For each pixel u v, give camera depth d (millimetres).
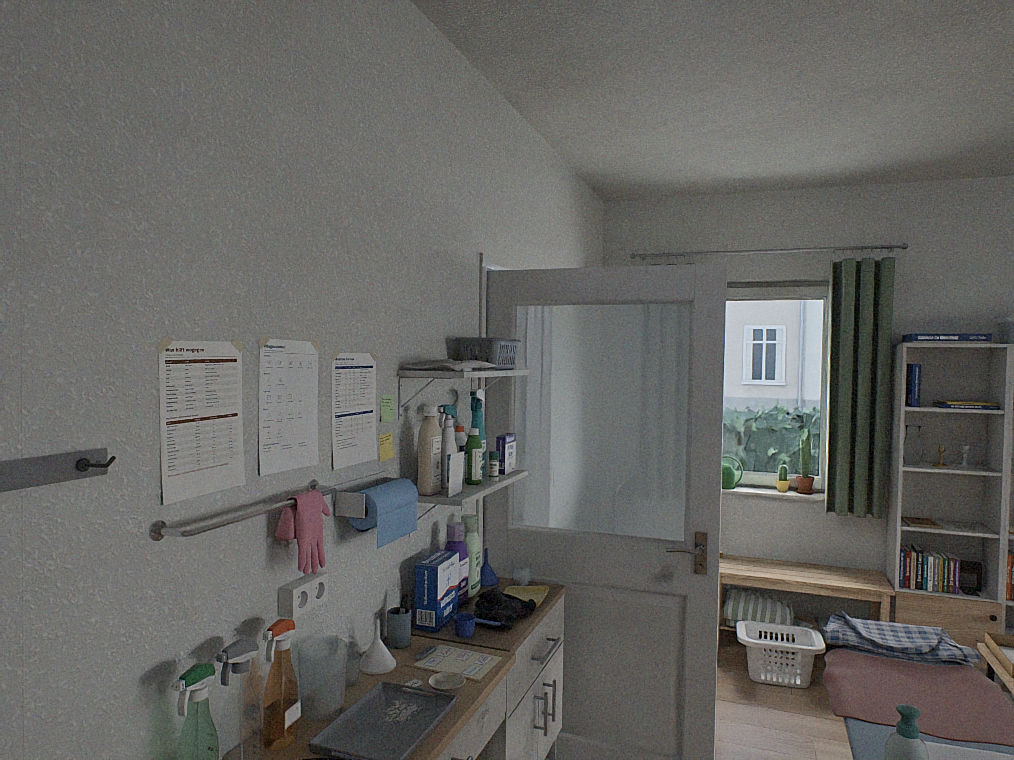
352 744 1442
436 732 1505
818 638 3623
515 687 2006
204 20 1313
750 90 2707
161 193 1230
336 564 1774
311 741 1425
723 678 3659
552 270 2591
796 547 4272
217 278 1361
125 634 1182
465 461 2232
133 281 1179
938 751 1383
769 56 2405
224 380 1385
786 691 3525
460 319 2470
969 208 3920
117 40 1139
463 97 2446
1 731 990
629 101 2842
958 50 2336
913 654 1839
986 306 3903
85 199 1092
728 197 4360
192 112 1291
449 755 1553
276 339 1530
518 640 2008
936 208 3975
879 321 3957
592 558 2564
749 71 2531
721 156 3580
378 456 1958
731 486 4376
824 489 4302
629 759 2534
